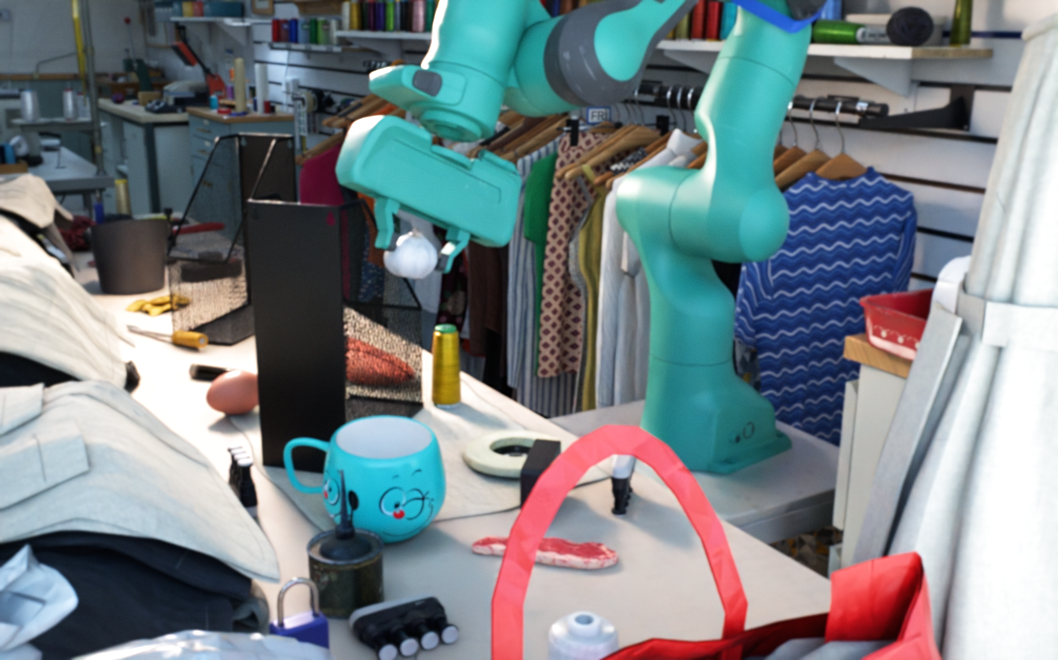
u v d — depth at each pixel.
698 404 1.406
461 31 1.059
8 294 1.299
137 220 2.010
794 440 1.525
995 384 0.552
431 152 1.054
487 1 1.061
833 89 2.412
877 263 2.181
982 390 0.558
